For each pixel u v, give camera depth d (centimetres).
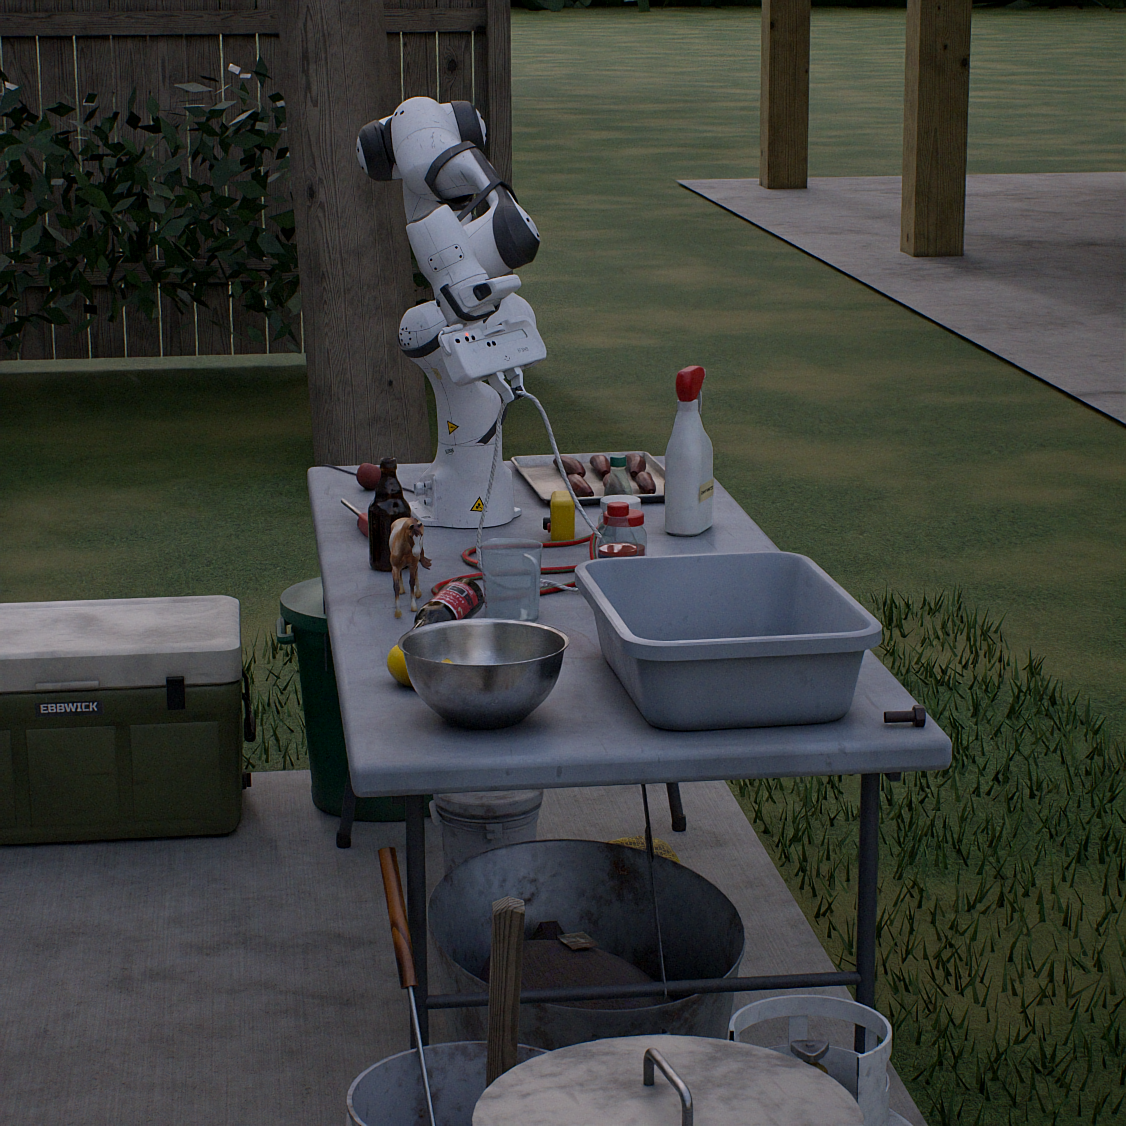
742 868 481.8
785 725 324.9
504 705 318.7
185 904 465.5
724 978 334.0
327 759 508.5
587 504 450.4
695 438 424.2
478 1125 219.9
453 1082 320.5
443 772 311.7
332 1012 418.4
